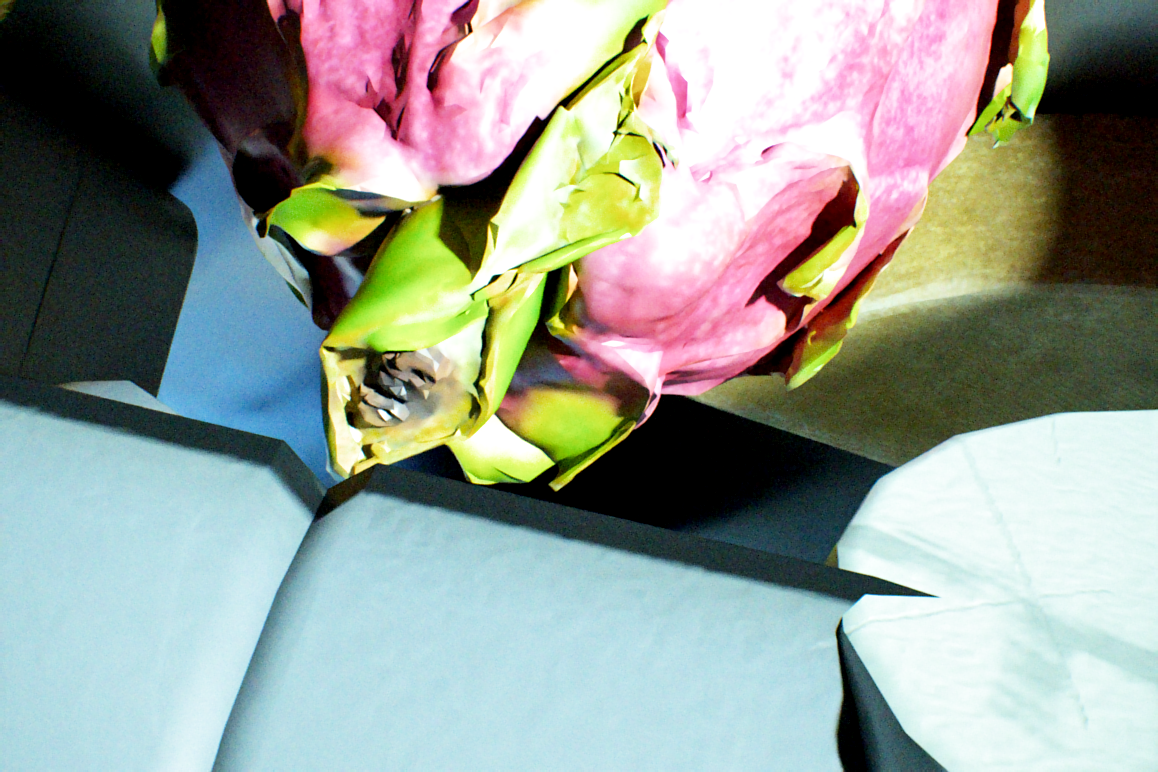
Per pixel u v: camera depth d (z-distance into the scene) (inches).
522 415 7.28
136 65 13.15
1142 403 12.09
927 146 7.72
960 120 8.15
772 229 6.97
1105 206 11.40
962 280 11.52
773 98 6.87
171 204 13.96
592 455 7.16
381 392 6.54
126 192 13.62
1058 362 11.89
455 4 6.70
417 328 6.35
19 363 12.81
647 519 17.49
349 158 6.61
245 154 7.26
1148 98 11.72
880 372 12.28
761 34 6.85
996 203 11.59
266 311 15.58
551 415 7.22
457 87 6.48
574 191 6.45
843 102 7.06
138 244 13.61
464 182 6.56
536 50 6.58
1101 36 11.35
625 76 6.55
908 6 7.18
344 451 6.66
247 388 16.70
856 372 12.32
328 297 7.50
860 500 16.54
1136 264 11.26
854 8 7.02
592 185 6.46
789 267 7.23
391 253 6.59
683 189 6.58
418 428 6.62
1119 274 11.26
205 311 15.74
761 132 6.87
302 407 16.82
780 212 6.93
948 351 11.98
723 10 6.81
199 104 7.84
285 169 7.10
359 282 7.21
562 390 7.13
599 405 7.13
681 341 7.15
